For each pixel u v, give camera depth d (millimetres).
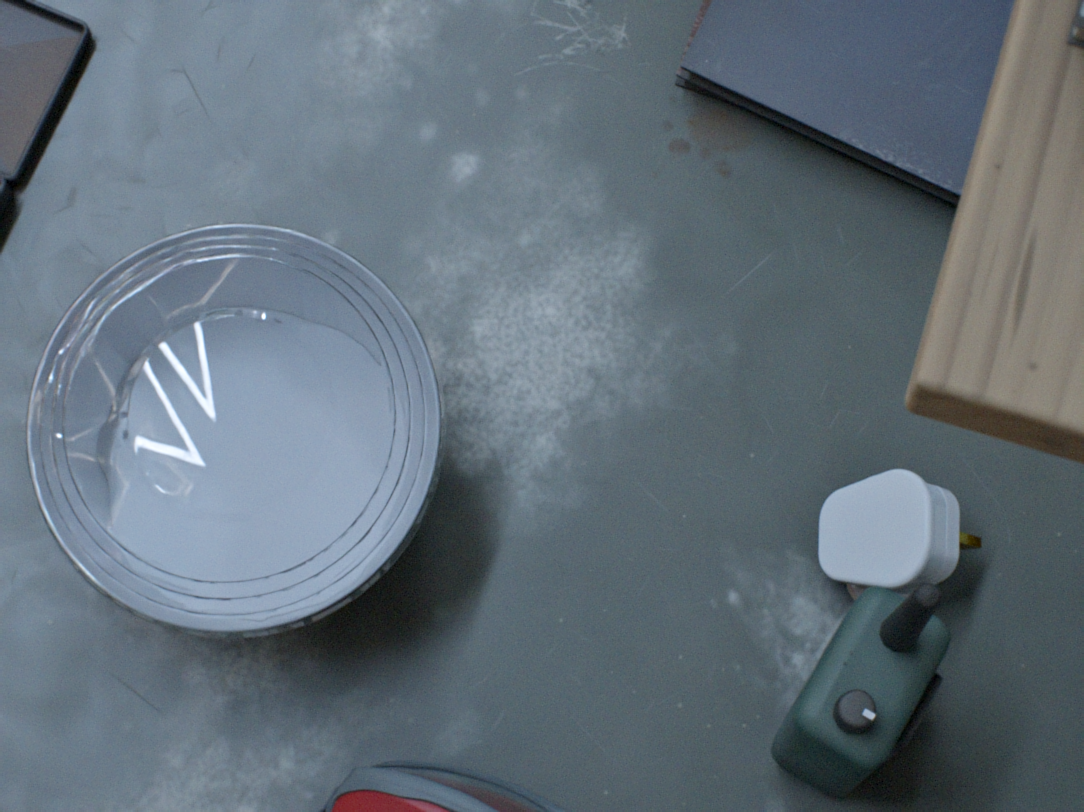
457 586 997
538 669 989
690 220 1029
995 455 1007
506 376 1015
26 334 1020
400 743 983
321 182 1034
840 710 853
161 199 1032
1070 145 420
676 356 1017
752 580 997
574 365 1016
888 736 866
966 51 1019
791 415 1011
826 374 1015
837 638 877
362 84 1043
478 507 1004
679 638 992
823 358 1016
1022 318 414
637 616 994
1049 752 981
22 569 999
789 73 1017
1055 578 996
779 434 1009
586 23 1048
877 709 867
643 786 979
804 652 990
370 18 1049
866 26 1021
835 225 1028
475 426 1011
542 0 1050
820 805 977
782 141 1036
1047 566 997
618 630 993
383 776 917
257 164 1035
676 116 1039
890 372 1015
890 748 869
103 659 991
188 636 993
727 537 1000
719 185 1032
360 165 1035
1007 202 418
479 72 1044
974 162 425
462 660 990
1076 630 992
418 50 1046
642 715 985
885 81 1016
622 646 991
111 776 981
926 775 979
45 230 1030
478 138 1037
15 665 991
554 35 1047
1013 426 417
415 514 933
